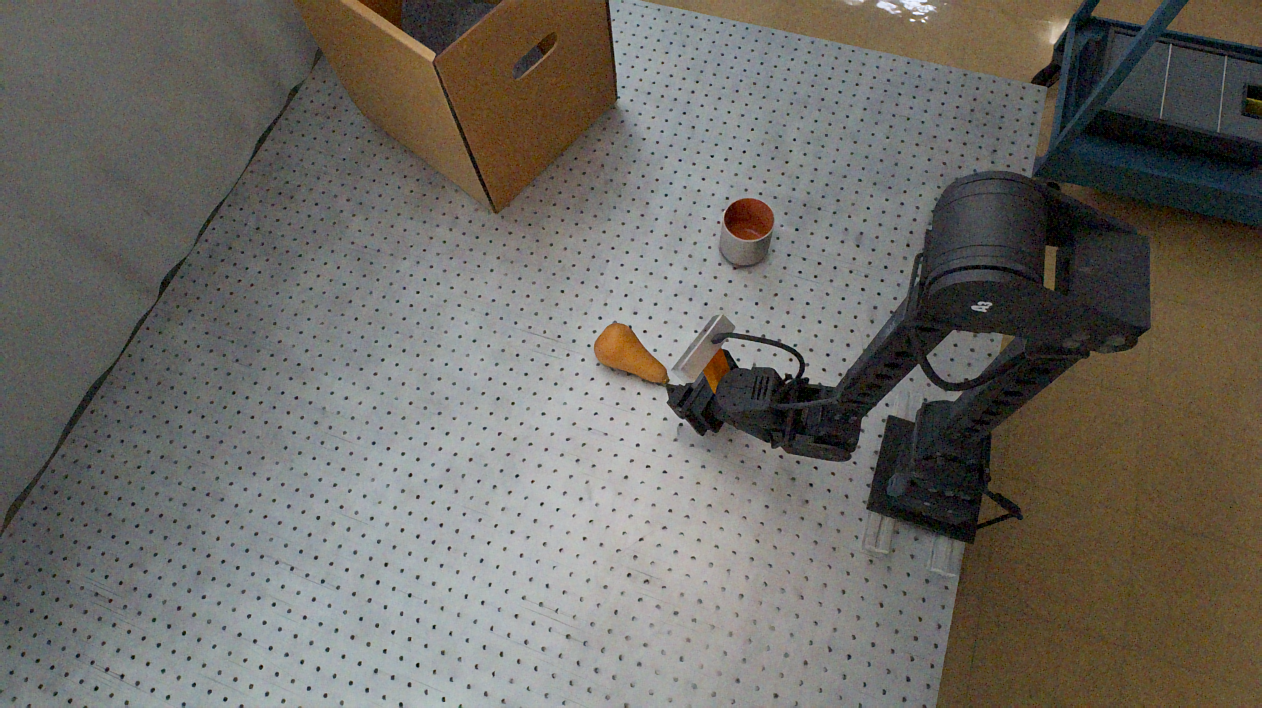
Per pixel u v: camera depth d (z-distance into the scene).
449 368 1.058
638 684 0.878
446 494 0.985
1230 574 1.556
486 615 0.920
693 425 0.904
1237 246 1.859
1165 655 1.503
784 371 1.025
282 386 1.063
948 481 0.780
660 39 1.285
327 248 1.154
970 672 1.513
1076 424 1.704
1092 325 0.423
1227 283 1.821
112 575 0.969
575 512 0.964
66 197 0.958
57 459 1.039
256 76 1.198
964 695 1.497
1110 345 0.436
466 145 0.993
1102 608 1.545
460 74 0.897
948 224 0.440
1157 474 1.647
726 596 0.911
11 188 0.889
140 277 1.103
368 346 1.080
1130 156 1.751
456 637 0.912
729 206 1.047
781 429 0.806
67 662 0.928
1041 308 0.420
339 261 1.143
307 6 0.998
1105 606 1.546
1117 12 2.188
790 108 1.207
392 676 0.904
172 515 0.996
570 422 1.014
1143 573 1.567
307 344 1.088
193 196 1.150
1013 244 0.412
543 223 1.147
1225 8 2.169
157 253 1.120
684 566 0.929
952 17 2.220
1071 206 0.441
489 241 1.143
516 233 1.143
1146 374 1.741
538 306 1.090
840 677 0.867
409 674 0.898
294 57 1.257
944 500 0.842
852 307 1.057
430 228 1.157
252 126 1.229
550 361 1.053
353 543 0.966
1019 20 2.199
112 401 1.070
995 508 1.640
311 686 0.899
